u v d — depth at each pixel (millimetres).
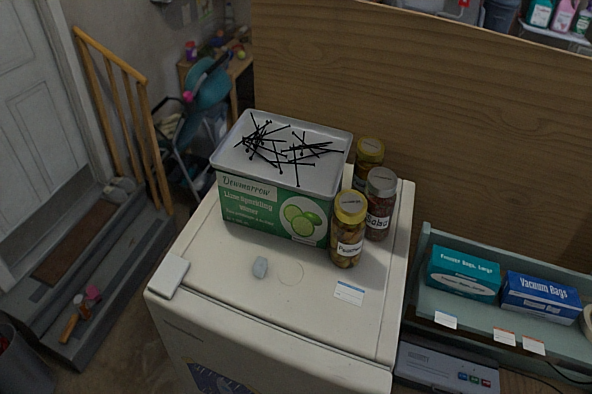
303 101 1034
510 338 823
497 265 887
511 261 906
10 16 1666
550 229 968
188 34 3114
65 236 2114
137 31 2474
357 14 850
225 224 819
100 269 2185
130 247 2331
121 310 2171
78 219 2226
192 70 2172
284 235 794
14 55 1717
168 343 767
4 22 1646
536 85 784
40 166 1981
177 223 2761
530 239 1010
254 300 686
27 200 1930
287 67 992
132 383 1883
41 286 1852
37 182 1979
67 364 1915
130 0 2336
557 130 818
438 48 826
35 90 1865
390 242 807
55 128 2035
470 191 1000
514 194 954
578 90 753
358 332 651
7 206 1820
